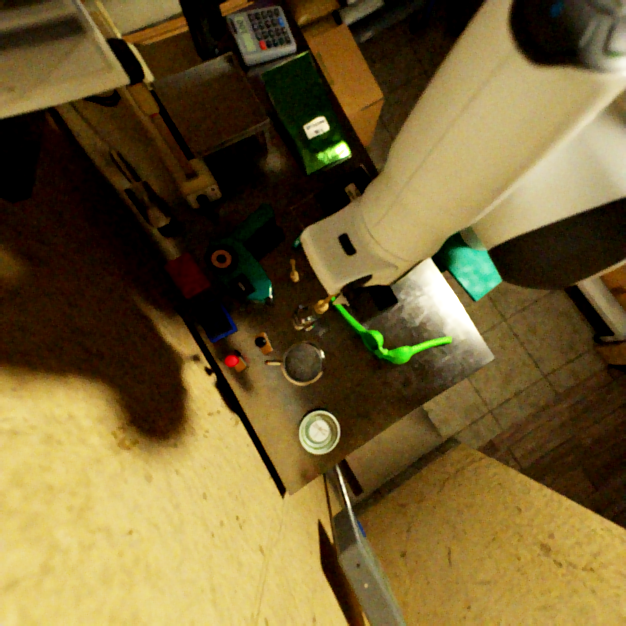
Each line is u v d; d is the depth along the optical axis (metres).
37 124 0.296
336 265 0.226
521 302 1.639
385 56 1.735
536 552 0.806
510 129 0.138
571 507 0.869
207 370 0.600
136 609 0.220
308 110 0.662
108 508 0.235
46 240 0.362
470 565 0.859
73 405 0.256
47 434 0.224
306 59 0.675
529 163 0.153
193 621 0.259
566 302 1.663
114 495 0.245
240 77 0.621
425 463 1.406
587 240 0.190
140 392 0.347
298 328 0.638
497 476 1.100
